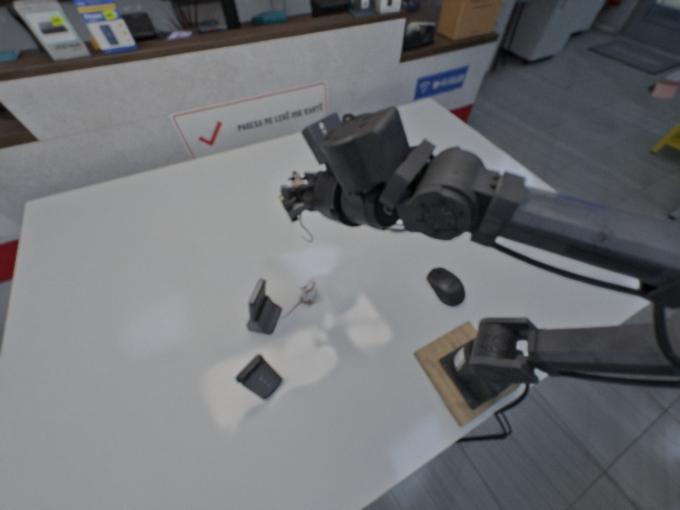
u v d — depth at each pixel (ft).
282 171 2.910
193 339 1.889
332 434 1.601
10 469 1.480
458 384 1.712
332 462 1.528
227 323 1.959
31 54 3.237
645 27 12.374
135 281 2.128
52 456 1.514
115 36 2.277
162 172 2.848
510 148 7.806
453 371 1.735
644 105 9.397
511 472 3.661
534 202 0.754
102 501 1.417
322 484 1.474
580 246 0.718
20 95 2.235
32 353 1.812
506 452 3.782
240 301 2.057
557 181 7.050
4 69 2.113
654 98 9.684
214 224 2.473
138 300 2.040
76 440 1.557
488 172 0.798
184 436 1.578
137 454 1.527
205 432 1.591
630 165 7.496
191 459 1.520
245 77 2.895
